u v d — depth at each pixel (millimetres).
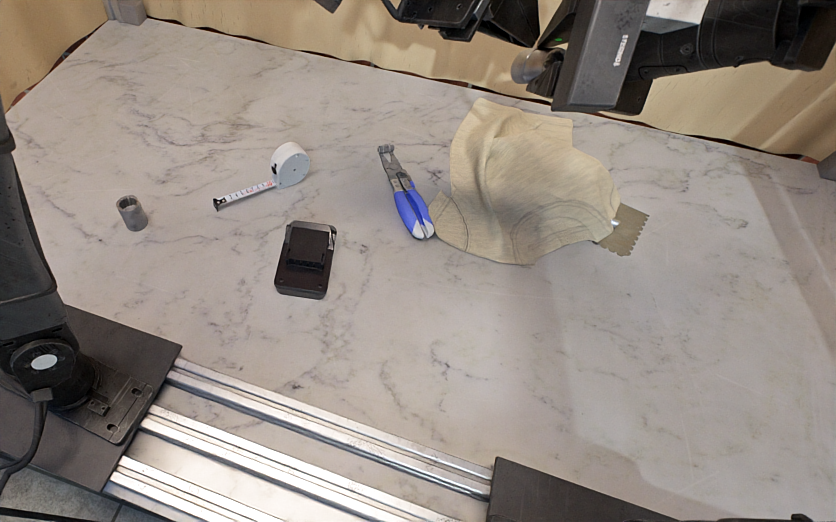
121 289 579
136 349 496
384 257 608
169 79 805
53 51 818
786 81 644
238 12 840
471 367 528
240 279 589
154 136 728
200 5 857
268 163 698
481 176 641
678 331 554
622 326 557
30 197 659
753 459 477
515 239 623
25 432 449
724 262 608
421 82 806
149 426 459
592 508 418
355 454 477
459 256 610
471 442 484
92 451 440
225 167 693
